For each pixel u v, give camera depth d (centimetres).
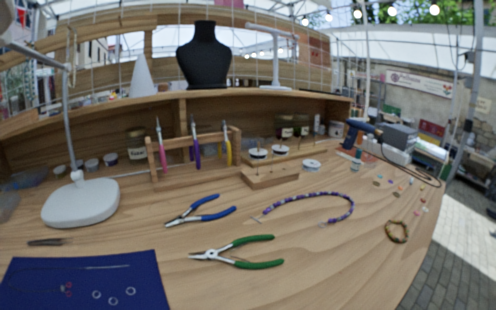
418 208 25.6
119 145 55.6
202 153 57.9
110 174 45.2
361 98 369.8
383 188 35.5
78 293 13.5
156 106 55.6
